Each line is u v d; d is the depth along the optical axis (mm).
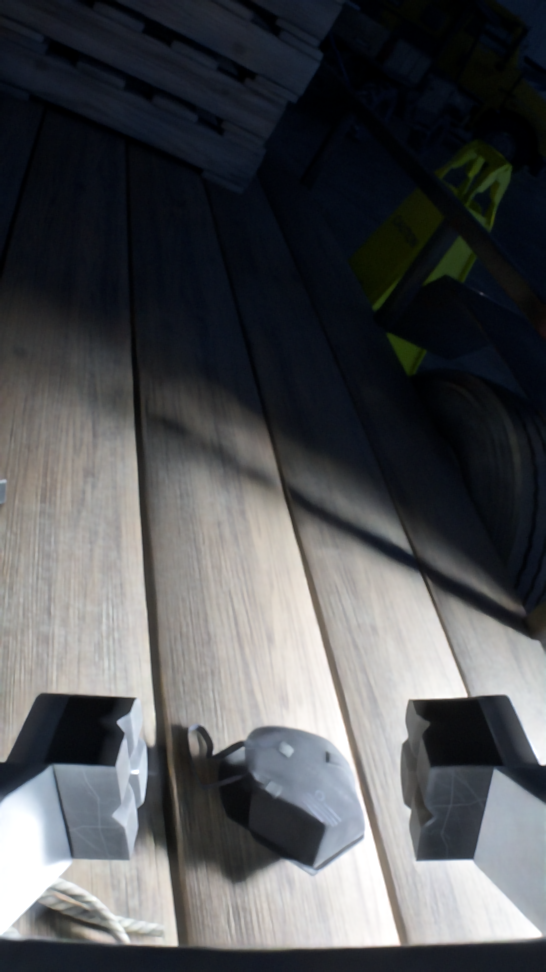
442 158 10003
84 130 1477
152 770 545
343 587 832
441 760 87
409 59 6310
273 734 567
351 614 806
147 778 538
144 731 567
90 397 835
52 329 891
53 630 589
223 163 1620
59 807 87
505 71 11006
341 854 546
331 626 774
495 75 11083
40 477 703
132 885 470
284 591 773
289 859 520
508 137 12015
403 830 625
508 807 84
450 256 1906
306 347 1246
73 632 598
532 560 1199
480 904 605
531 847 81
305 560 834
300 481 941
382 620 827
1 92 1398
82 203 1202
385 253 1965
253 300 1272
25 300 904
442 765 86
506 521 1194
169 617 664
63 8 1315
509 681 873
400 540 967
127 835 90
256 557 788
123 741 90
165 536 737
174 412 899
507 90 11142
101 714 95
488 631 927
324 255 1679
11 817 79
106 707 96
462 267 1932
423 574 947
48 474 712
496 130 11420
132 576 678
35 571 621
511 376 3789
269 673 679
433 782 87
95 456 768
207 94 1498
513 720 94
